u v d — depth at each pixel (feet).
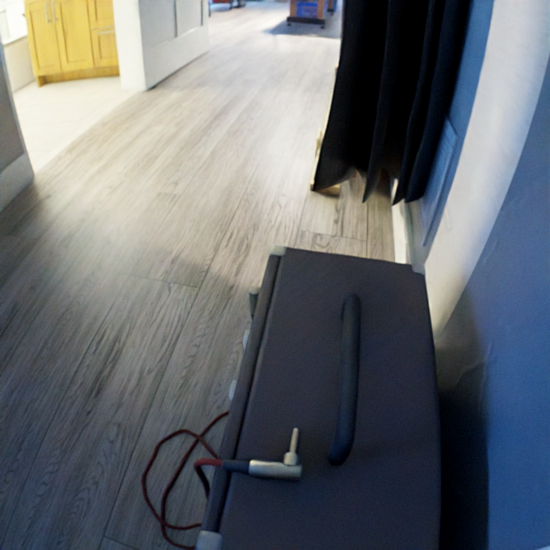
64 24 6.025
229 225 3.397
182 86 6.272
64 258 3.068
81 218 3.469
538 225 0.945
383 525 0.812
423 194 2.458
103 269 2.984
